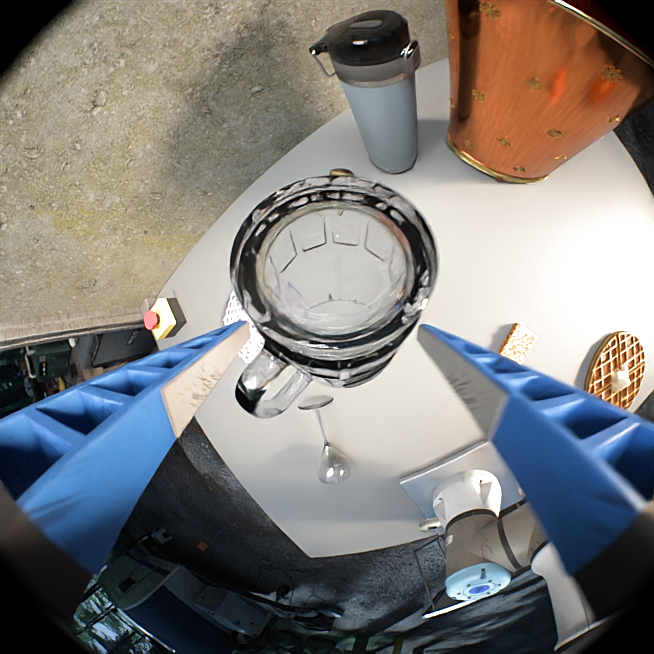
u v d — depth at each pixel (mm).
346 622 1600
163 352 61
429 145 329
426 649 1356
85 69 66
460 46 112
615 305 254
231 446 513
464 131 242
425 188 342
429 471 370
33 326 242
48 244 194
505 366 61
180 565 1708
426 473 371
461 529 249
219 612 1188
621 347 245
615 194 223
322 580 1530
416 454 389
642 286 223
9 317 184
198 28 109
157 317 460
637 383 230
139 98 148
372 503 425
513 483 323
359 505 434
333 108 344
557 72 68
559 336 300
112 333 727
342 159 374
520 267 313
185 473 1803
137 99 147
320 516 466
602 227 248
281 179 409
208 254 472
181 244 449
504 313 328
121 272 379
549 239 290
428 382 373
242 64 187
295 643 1907
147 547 2200
